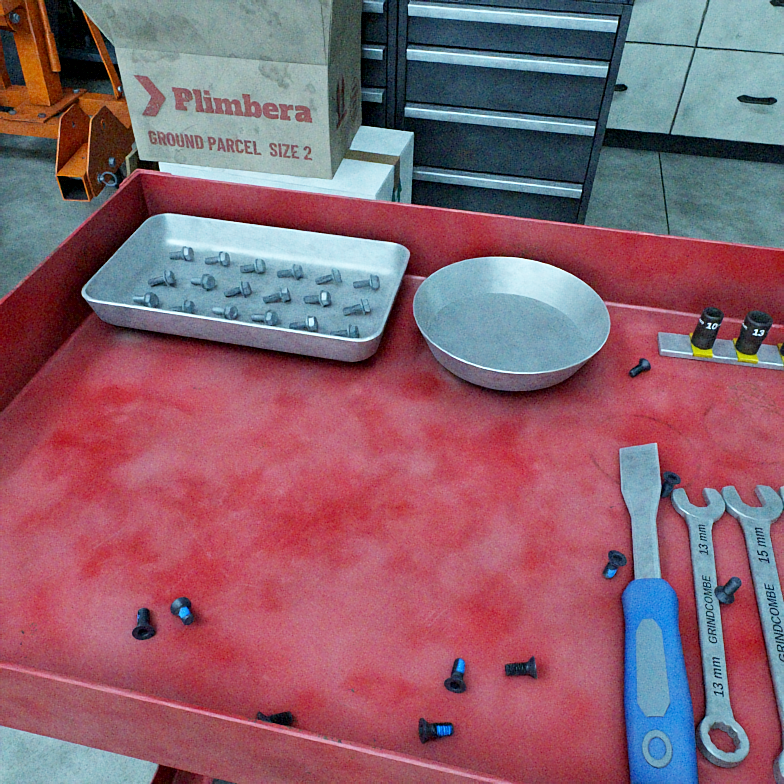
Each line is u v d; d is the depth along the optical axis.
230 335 0.554
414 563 0.436
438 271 0.595
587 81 1.629
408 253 0.615
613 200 2.463
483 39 1.618
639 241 0.594
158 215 0.654
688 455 0.506
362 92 1.728
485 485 0.482
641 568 0.423
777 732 0.367
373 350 0.547
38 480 0.479
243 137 1.469
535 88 1.662
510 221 0.607
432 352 0.556
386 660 0.391
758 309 0.612
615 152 2.742
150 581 0.424
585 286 0.585
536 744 0.360
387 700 0.375
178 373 0.560
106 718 0.326
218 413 0.528
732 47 2.406
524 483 0.484
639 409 0.539
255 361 0.572
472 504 0.470
